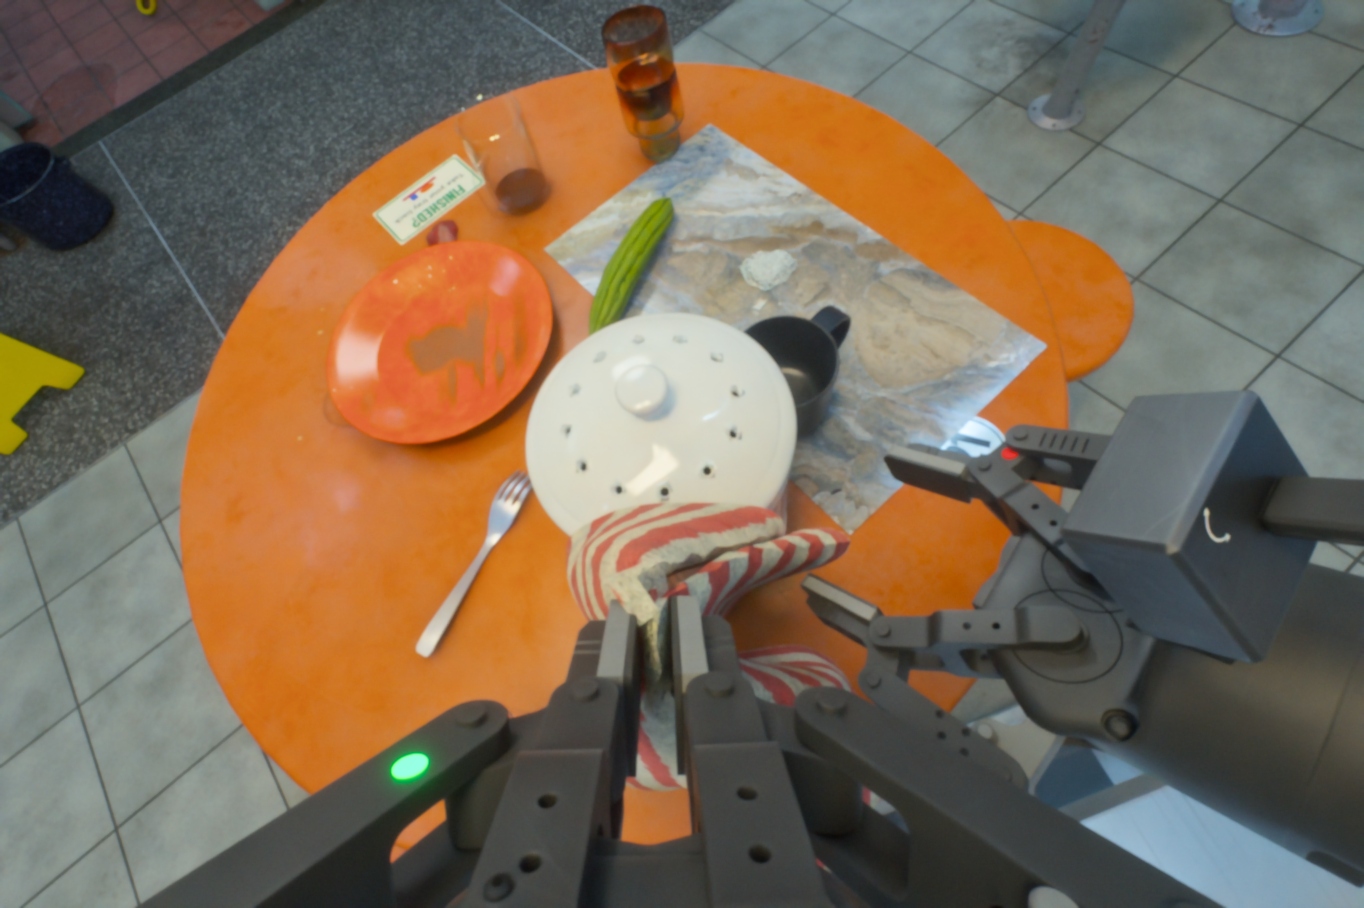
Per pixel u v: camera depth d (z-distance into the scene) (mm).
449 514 574
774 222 654
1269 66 1570
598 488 336
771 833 70
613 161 731
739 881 64
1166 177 1485
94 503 1582
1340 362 1247
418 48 2180
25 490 1633
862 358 573
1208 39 1636
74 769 1307
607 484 335
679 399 340
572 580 290
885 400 552
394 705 510
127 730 1323
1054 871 70
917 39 1811
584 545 293
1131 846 374
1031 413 528
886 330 581
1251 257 1368
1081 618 199
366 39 2251
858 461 533
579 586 271
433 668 518
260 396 668
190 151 2134
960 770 86
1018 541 225
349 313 665
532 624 520
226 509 615
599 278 660
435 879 94
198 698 1327
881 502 515
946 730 199
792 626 488
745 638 489
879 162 668
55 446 1680
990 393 540
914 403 547
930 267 603
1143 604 137
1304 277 1330
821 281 615
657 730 157
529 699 496
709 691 105
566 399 362
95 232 2012
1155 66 1628
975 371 550
